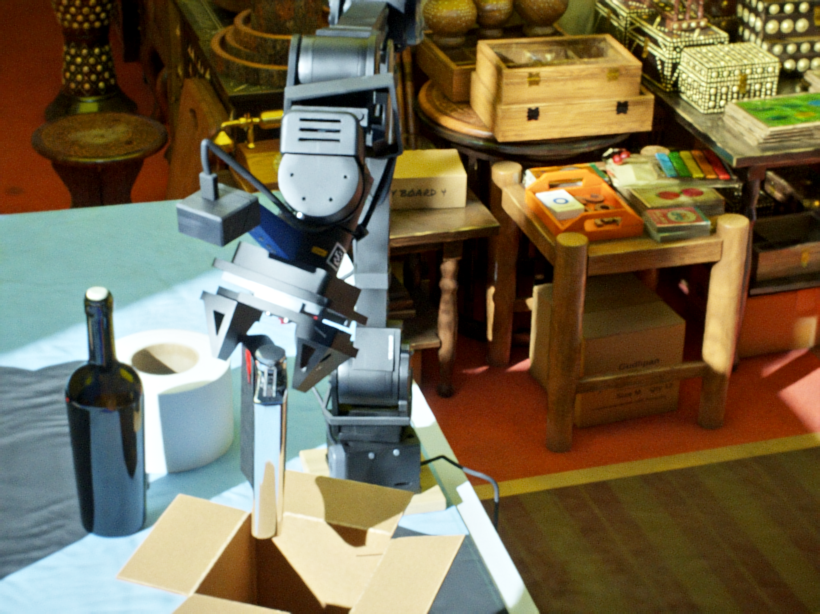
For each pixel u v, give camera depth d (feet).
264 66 11.928
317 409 6.873
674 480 11.043
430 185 11.316
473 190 12.209
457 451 11.300
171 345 6.613
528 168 13.316
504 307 12.102
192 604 4.218
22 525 6.106
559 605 9.841
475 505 6.305
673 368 11.362
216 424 6.457
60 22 16.019
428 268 13.745
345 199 3.966
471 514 6.252
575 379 11.079
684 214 11.065
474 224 11.182
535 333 12.047
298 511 4.609
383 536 4.534
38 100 16.911
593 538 10.444
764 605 9.886
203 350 6.560
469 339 12.691
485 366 12.332
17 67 17.752
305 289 4.095
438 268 12.989
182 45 13.973
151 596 5.756
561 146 11.761
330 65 4.172
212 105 12.350
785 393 12.087
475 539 6.112
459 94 12.259
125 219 8.458
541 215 11.152
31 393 6.932
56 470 6.430
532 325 12.076
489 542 6.098
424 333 11.780
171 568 4.376
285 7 12.062
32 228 8.339
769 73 11.902
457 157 11.592
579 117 11.677
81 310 7.586
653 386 11.671
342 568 4.621
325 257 4.157
